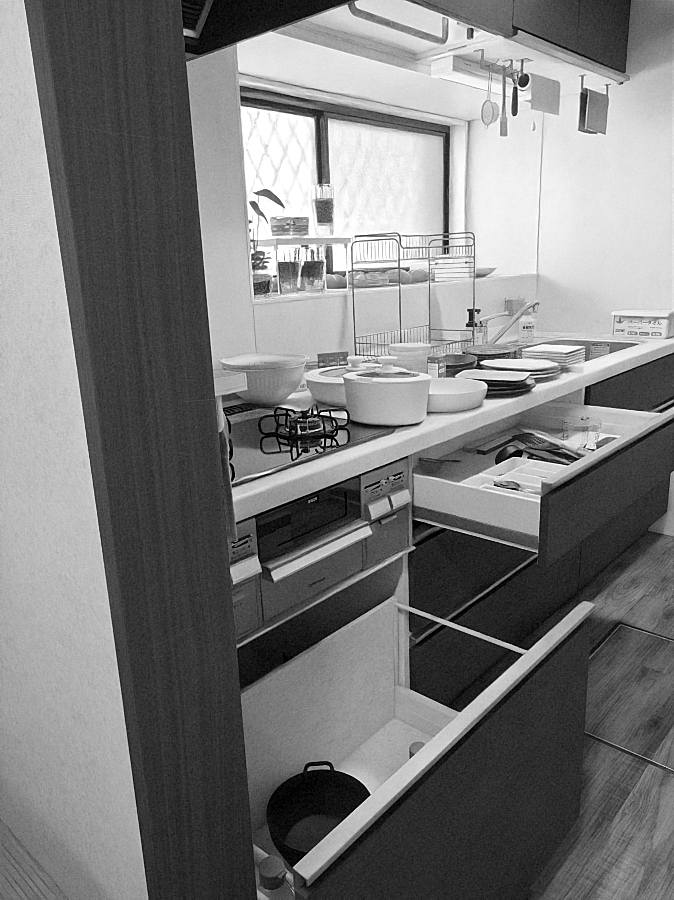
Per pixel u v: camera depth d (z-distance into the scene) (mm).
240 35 1512
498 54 2226
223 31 1543
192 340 604
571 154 2915
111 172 526
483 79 2362
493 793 1075
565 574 2232
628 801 1577
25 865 799
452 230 3357
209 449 637
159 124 550
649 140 2707
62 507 645
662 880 1382
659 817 1531
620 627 2291
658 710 1879
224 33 1543
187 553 636
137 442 579
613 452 1552
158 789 653
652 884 1374
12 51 523
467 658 1817
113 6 509
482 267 3158
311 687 1403
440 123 3174
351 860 805
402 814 876
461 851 1020
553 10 2206
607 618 2348
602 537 2434
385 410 1491
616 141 2787
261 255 2024
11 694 865
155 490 599
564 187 2964
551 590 2166
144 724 629
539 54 2248
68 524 644
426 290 2520
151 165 550
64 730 769
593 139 2844
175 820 675
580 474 1421
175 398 600
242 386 733
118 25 514
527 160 3043
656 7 2596
